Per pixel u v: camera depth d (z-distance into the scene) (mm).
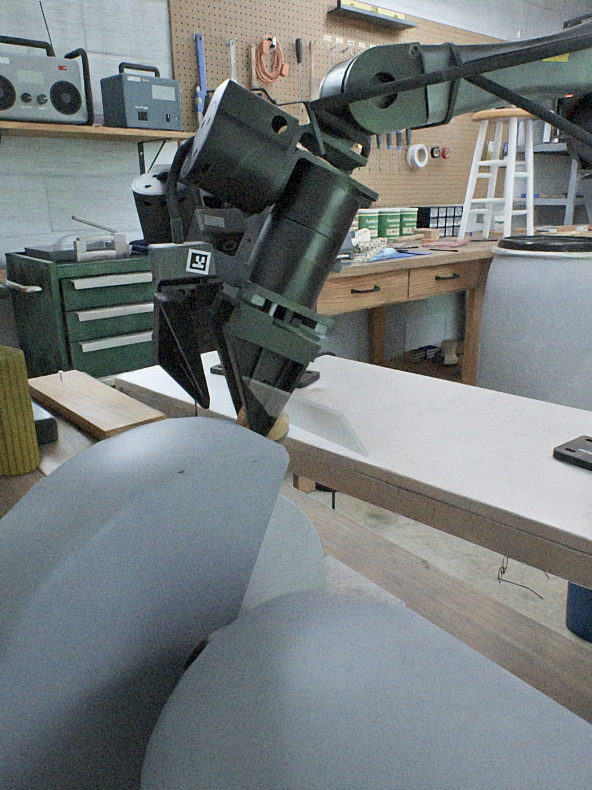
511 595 1803
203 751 162
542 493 643
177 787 163
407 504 694
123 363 1970
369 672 164
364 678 162
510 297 2404
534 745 143
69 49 2088
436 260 2479
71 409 849
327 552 543
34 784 201
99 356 1910
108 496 203
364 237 2348
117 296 1902
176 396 954
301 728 153
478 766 137
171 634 225
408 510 695
